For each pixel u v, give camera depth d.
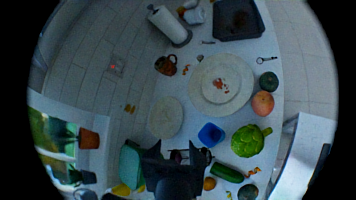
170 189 0.144
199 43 0.600
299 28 0.957
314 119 0.282
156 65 0.597
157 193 0.144
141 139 0.616
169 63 0.563
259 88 0.387
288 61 1.035
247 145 0.278
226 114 0.409
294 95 0.931
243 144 0.287
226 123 0.421
